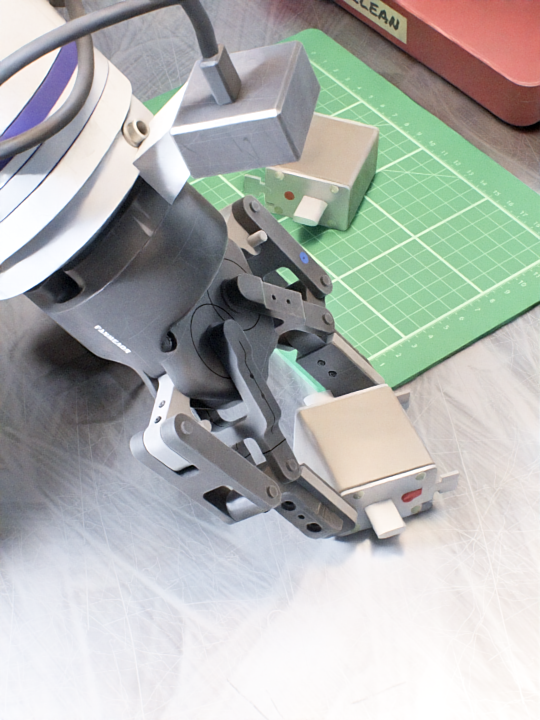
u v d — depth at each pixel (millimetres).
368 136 808
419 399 731
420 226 806
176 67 899
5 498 687
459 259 790
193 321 625
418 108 872
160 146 564
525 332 761
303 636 642
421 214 813
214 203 815
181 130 546
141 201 587
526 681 629
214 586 658
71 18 568
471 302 770
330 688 626
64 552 668
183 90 572
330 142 804
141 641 639
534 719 618
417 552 671
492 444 713
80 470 698
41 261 571
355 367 697
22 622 644
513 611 652
